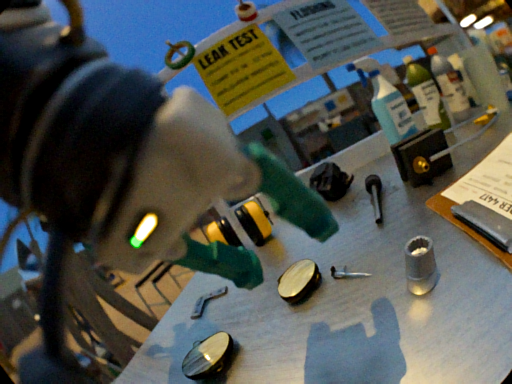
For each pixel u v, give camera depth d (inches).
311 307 7.06
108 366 17.16
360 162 22.16
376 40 17.67
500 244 2.59
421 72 13.26
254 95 22.21
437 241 5.66
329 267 9.04
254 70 21.48
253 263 4.96
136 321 25.16
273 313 7.82
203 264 4.08
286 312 7.50
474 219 4.15
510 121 5.34
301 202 3.60
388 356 3.13
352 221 11.99
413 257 4.29
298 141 202.64
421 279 4.17
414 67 13.78
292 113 197.39
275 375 4.41
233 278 4.74
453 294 3.25
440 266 4.59
